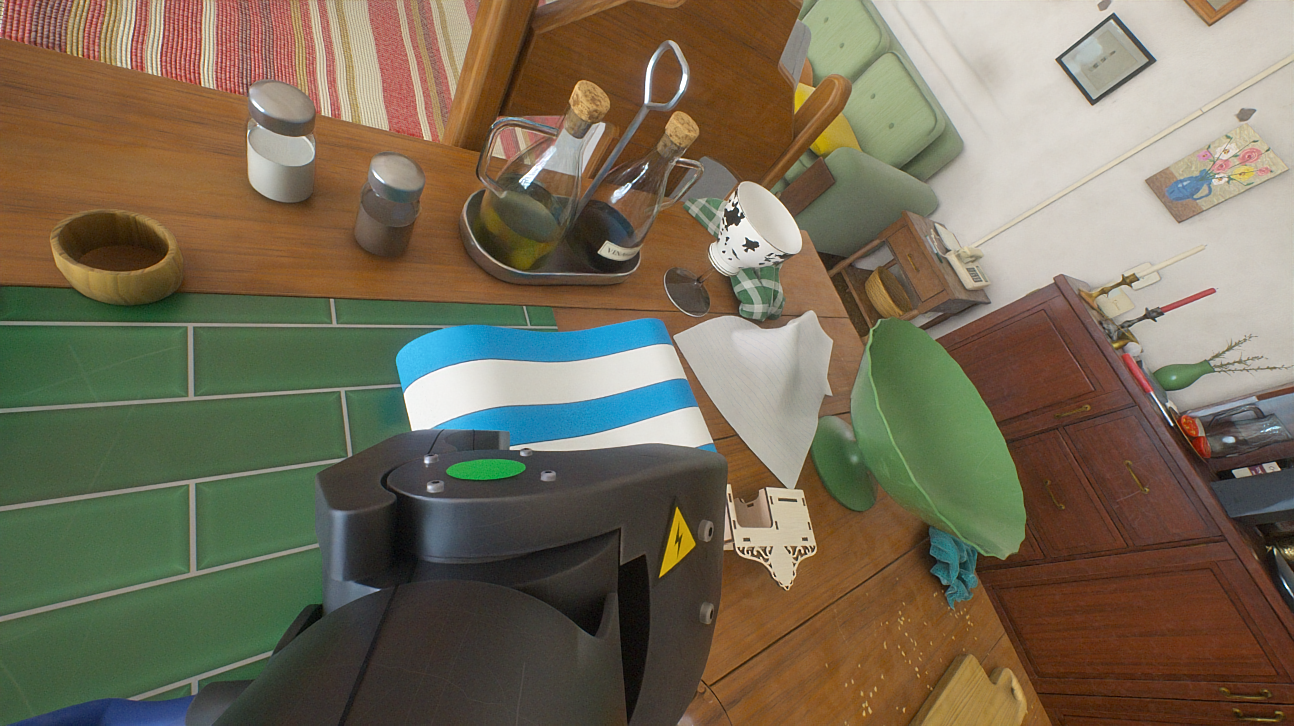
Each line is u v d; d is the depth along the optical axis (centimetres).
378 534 9.0
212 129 34.3
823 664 44.6
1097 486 163.2
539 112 49.0
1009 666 61.9
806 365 63.0
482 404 28.6
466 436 16.6
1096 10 189.7
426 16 165.9
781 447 54.7
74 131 29.5
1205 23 168.5
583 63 46.2
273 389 29.4
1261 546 151.9
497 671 6.3
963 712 50.8
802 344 65.8
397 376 33.9
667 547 12.9
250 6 127.5
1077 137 195.7
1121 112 185.6
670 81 51.4
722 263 51.2
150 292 26.9
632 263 52.8
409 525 9.7
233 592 24.5
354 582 8.7
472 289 40.8
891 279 236.8
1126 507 157.3
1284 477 136.0
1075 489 167.0
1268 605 135.1
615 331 38.8
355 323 33.8
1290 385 149.6
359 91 135.7
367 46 144.7
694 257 61.8
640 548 12.1
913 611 55.6
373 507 8.9
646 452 14.1
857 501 57.3
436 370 28.9
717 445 49.3
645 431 36.3
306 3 138.6
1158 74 177.7
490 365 30.0
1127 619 157.6
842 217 206.1
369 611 7.2
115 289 25.7
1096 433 162.2
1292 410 156.2
